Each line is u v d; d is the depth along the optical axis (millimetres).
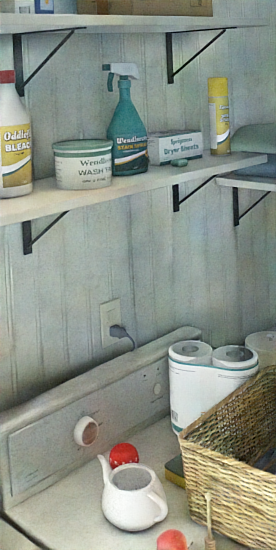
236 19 1768
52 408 1536
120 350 1846
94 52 1794
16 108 1450
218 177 2137
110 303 1815
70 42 1737
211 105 1901
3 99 1444
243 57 2257
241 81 2248
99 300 1795
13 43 1608
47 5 1472
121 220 1855
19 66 1618
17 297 1613
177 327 2010
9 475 1447
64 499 1466
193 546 1307
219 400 1637
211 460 1318
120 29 1664
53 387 1684
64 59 1722
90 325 1772
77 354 1740
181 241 2027
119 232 1849
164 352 1799
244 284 2245
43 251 1668
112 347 1825
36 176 1656
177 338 1856
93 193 1448
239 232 2229
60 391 1588
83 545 1323
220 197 2161
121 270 1853
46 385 1669
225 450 1503
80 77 1759
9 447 1442
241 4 2253
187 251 2046
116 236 1841
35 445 1487
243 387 1573
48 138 1684
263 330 2317
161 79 1975
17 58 1614
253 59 2297
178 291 2015
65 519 1401
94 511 1422
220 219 2160
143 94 1922
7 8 1604
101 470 1563
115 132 1636
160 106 1970
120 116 1647
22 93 1623
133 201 1888
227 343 2177
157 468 1561
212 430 1471
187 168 1714
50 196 1437
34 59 1657
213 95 1894
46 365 1670
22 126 1453
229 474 1298
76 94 1749
